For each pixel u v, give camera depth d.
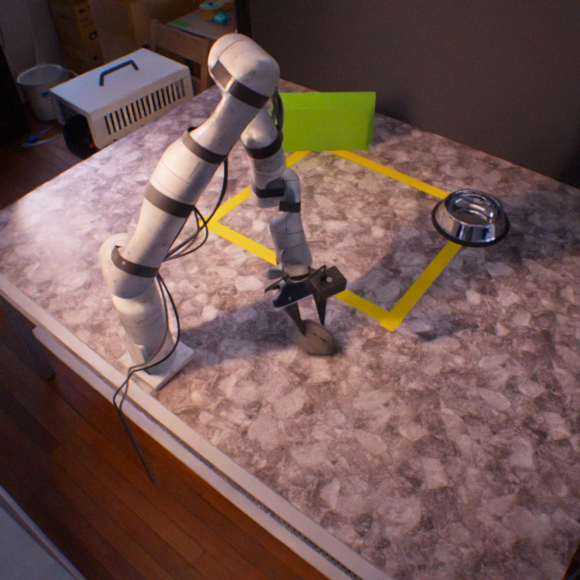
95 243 1.577
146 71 2.240
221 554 1.660
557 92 1.568
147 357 1.209
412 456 1.117
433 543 0.996
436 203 1.663
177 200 0.968
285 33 2.072
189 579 1.610
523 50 1.560
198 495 1.791
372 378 1.248
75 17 3.235
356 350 1.302
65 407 2.025
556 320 1.346
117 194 1.730
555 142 1.661
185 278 1.474
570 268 1.466
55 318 1.388
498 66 1.637
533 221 1.599
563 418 1.162
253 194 1.167
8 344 2.230
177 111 2.068
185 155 0.933
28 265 1.522
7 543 1.067
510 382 1.229
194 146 0.924
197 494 1.793
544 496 1.047
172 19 2.692
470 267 1.477
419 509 1.041
